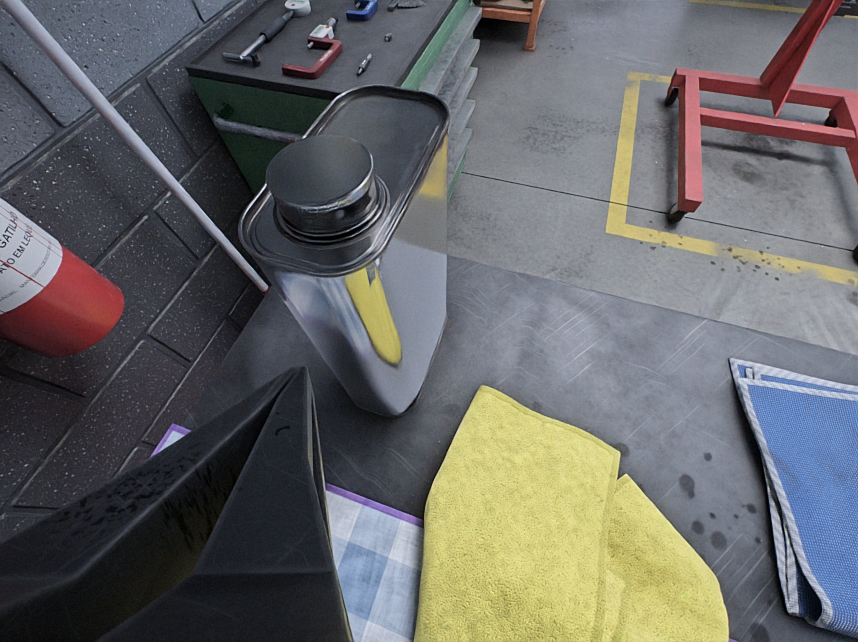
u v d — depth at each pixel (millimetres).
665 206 1579
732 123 1641
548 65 2163
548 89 2041
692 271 1408
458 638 200
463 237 1524
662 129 1839
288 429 69
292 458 61
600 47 2248
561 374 299
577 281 1400
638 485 257
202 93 825
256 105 804
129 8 701
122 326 852
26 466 740
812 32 1504
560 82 2072
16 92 587
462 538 220
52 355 608
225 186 1026
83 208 716
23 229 507
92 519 50
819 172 1656
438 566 215
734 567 232
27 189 630
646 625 208
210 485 63
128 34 711
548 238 1509
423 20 878
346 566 237
